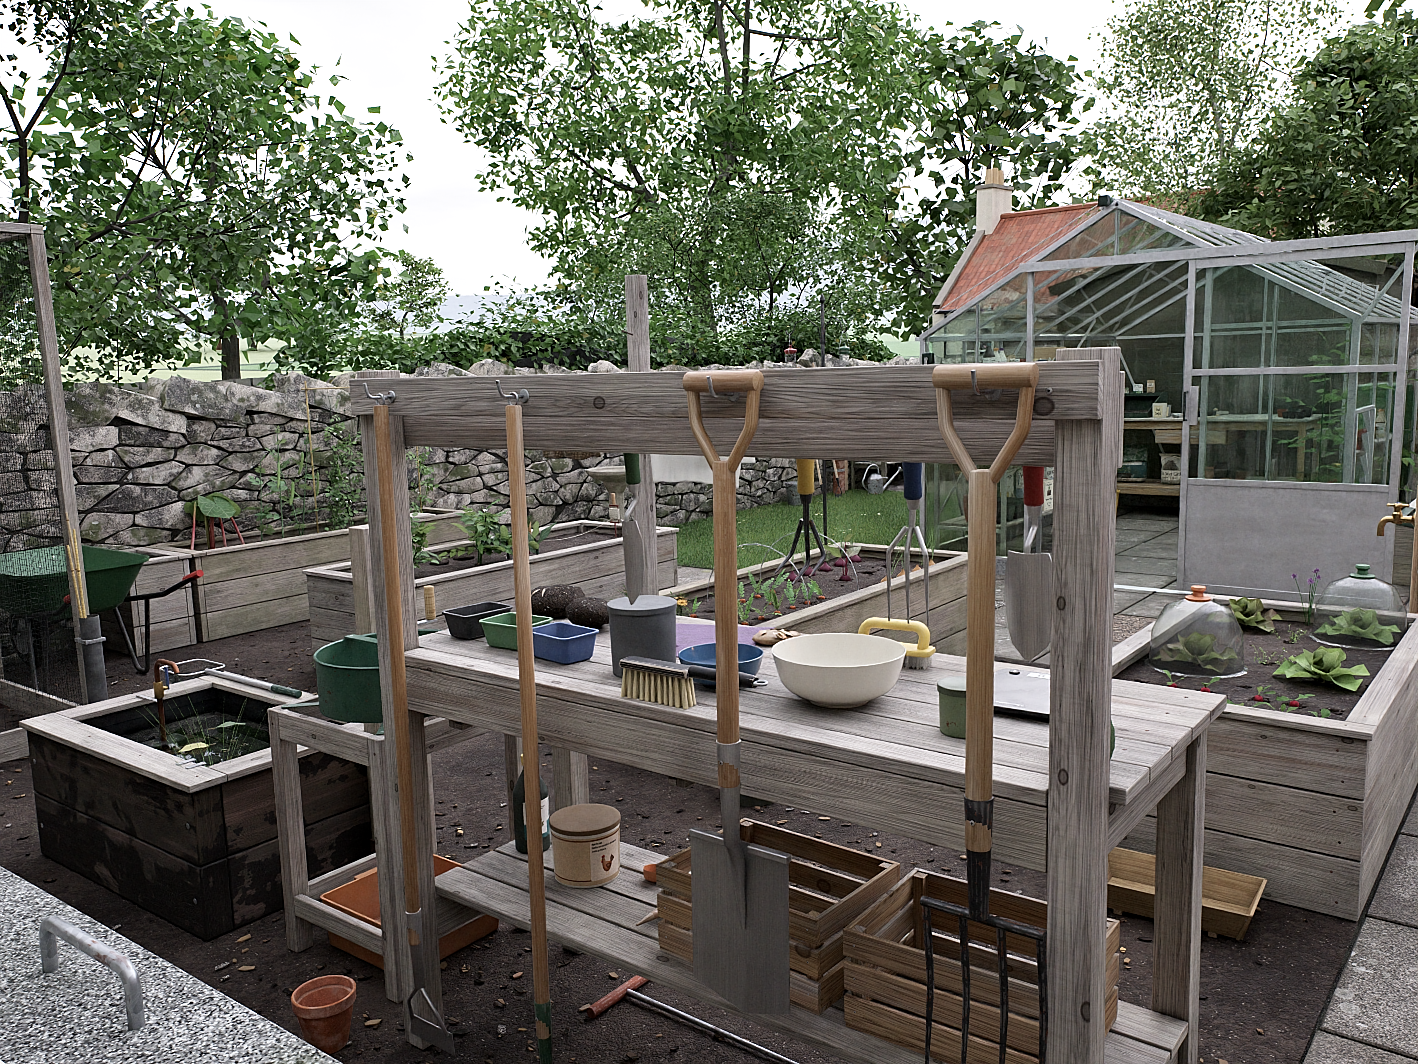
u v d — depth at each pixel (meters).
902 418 1.493
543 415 1.901
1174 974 1.874
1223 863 3.010
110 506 6.267
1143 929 2.827
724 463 1.632
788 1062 2.312
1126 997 2.535
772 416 1.618
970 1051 1.743
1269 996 2.528
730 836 1.717
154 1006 0.866
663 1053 2.375
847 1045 1.825
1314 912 2.894
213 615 6.205
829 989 1.927
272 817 3.019
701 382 1.637
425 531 5.448
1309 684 3.358
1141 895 2.835
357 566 3.117
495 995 2.613
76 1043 0.822
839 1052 1.823
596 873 2.394
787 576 4.975
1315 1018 2.444
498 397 1.963
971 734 1.440
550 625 2.245
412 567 2.295
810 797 1.695
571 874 2.393
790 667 1.800
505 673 2.101
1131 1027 1.856
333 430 7.079
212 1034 0.826
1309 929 2.811
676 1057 2.360
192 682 3.780
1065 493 1.391
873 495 11.693
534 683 1.973
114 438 6.259
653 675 1.882
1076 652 1.410
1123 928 2.834
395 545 2.158
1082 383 1.342
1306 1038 2.375
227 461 6.773
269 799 3.009
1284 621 4.125
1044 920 1.923
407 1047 2.426
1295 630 3.995
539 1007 2.050
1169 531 8.953
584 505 9.206
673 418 1.831
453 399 2.036
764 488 11.200
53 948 0.922
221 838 2.910
